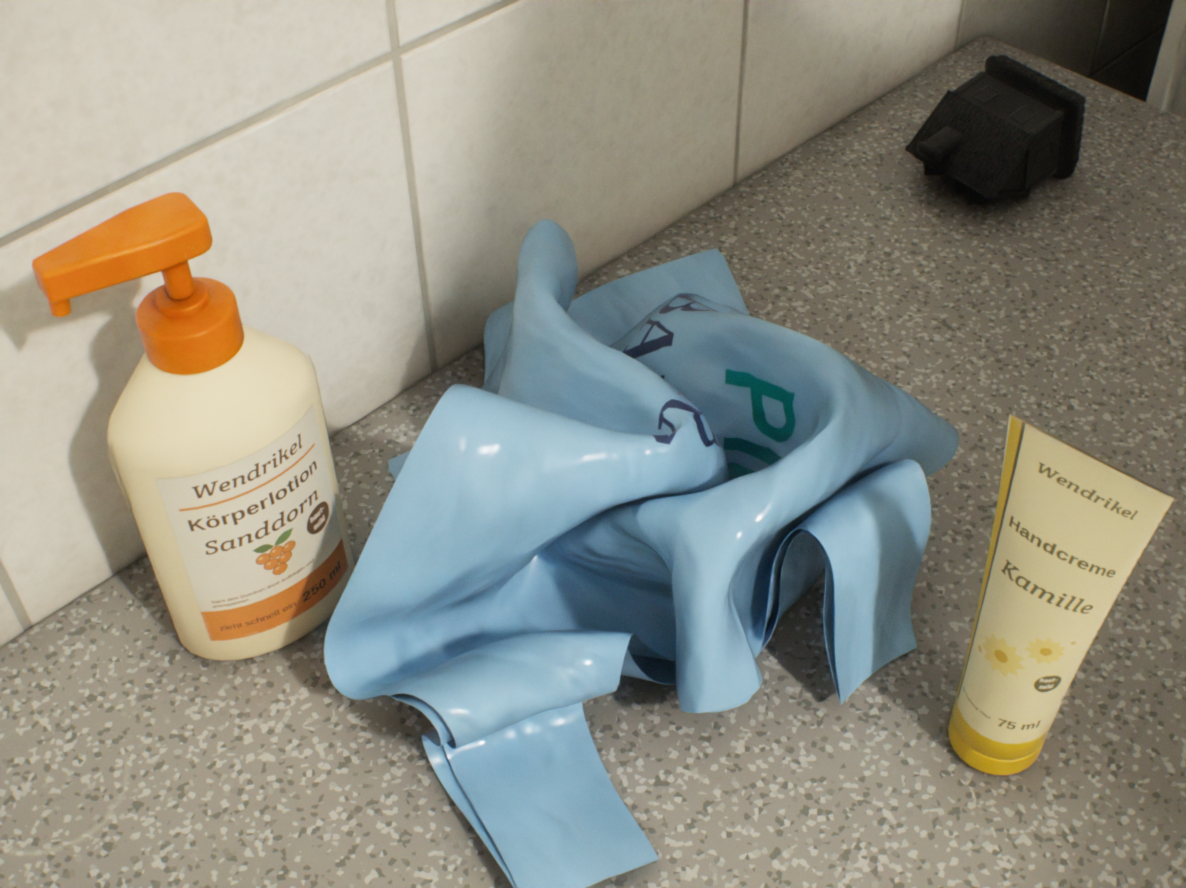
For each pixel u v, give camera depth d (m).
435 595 0.455
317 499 0.467
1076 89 0.770
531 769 0.456
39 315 0.443
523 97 0.560
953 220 0.680
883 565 0.460
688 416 0.451
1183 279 0.646
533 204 0.599
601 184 0.626
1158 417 0.579
